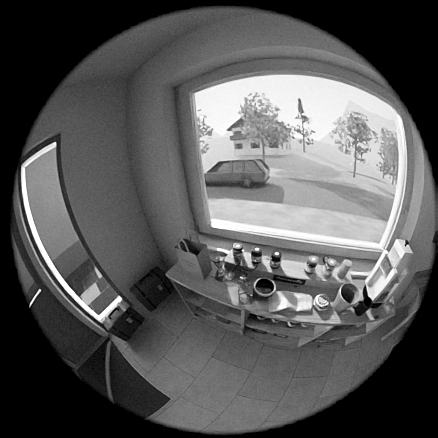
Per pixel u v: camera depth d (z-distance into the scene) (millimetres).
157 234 1435
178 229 1183
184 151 937
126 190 1135
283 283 699
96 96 420
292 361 614
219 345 908
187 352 827
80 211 699
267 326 731
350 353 356
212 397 368
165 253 1565
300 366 532
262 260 808
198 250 846
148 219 1387
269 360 692
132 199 1220
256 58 363
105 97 521
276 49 234
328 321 400
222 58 379
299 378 409
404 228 302
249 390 425
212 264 918
